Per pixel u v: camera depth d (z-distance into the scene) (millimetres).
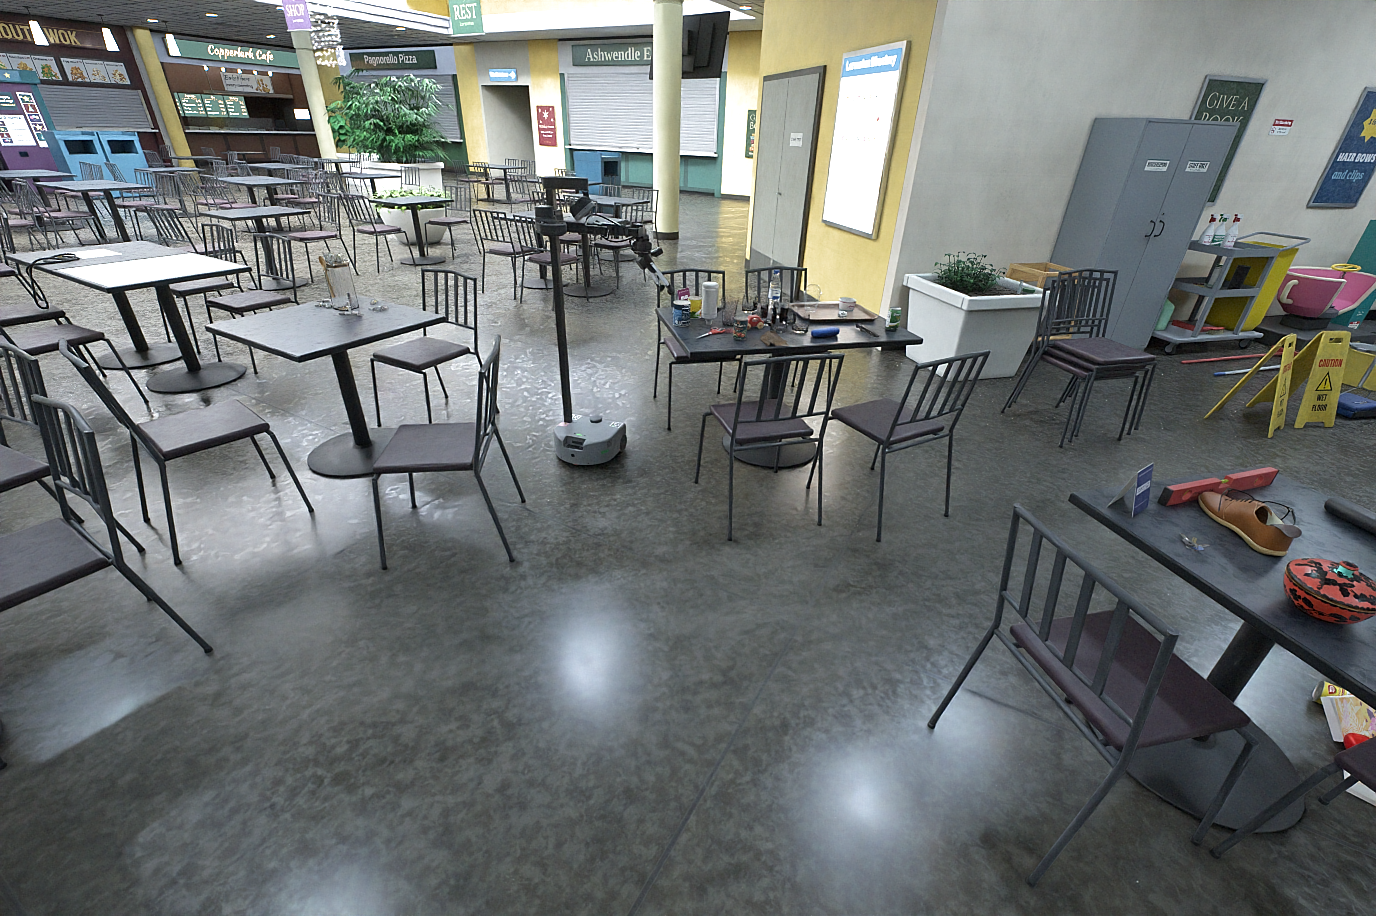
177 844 1496
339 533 2631
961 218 4715
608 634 2161
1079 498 1691
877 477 3216
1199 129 4378
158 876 1433
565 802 1621
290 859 1475
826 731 1840
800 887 1457
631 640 2139
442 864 1476
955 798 1666
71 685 1896
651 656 2078
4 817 1540
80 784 1621
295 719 1816
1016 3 4055
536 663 2034
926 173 4464
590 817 1588
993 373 4579
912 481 3190
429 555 2519
